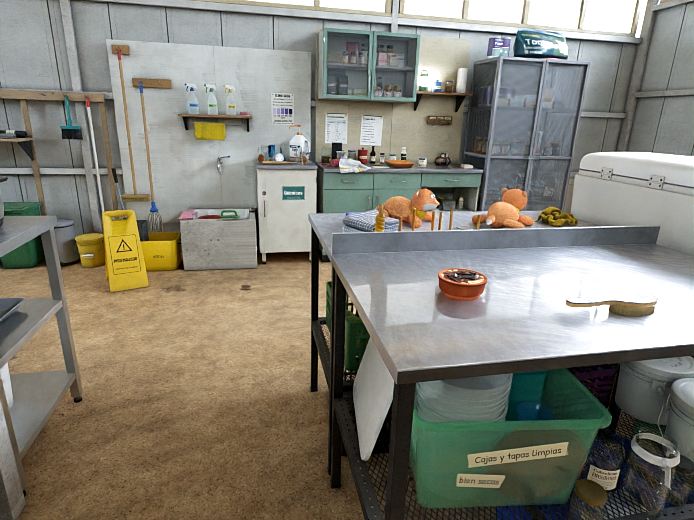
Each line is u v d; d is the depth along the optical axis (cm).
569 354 83.8
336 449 158.2
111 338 264.9
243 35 390.7
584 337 90.5
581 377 140.9
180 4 369.7
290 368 239.7
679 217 158.9
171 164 404.6
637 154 189.9
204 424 194.6
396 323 94.0
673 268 136.7
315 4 391.0
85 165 391.3
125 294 328.7
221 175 416.7
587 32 450.3
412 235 143.2
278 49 400.0
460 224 185.4
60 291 189.4
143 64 376.1
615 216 187.5
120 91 378.6
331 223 179.8
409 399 80.4
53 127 381.8
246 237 383.0
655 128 458.5
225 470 169.9
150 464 171.6
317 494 160.5
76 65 367.4
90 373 229.3
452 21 419.7
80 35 365.9
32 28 357.8
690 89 415.5
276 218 389.7
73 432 187.2
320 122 420.8
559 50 407.7
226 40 389.1
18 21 354.5
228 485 163.1
